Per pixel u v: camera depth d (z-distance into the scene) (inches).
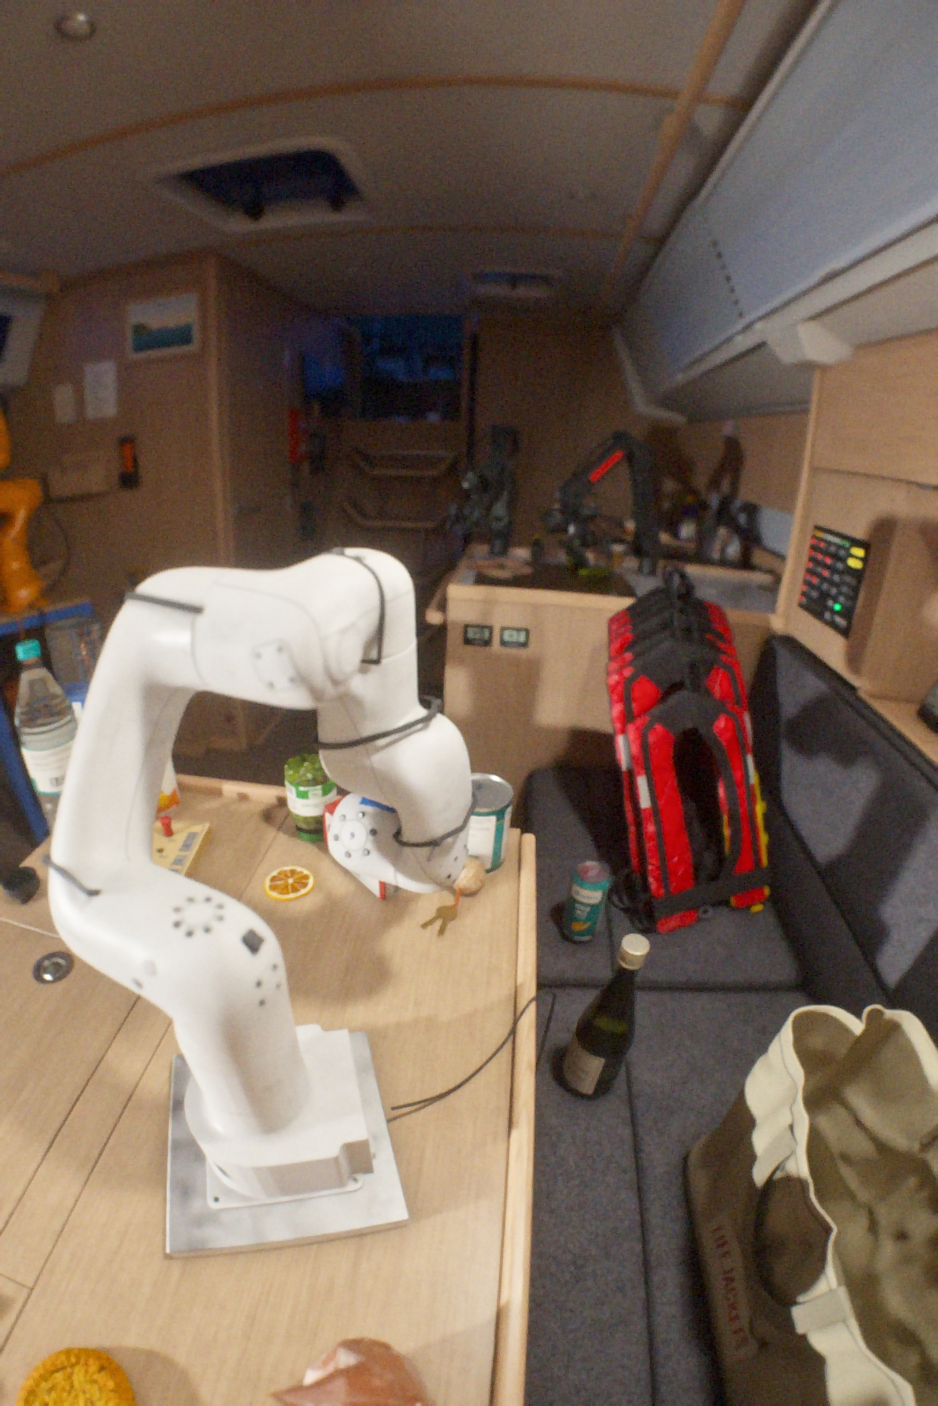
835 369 39.66
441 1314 12.27
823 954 34.86
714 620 49.73
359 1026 21.95
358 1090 16.00
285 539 104.87
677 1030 32.15
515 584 59.60
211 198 49.11
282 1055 13.36
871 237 23.05
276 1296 12.36
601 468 60.67
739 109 26.94
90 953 12.02
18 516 58.21
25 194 36.72
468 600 55.89
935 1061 16.83
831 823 37.16
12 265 53.26
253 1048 12.30
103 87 24.53
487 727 61.63
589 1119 27.14
